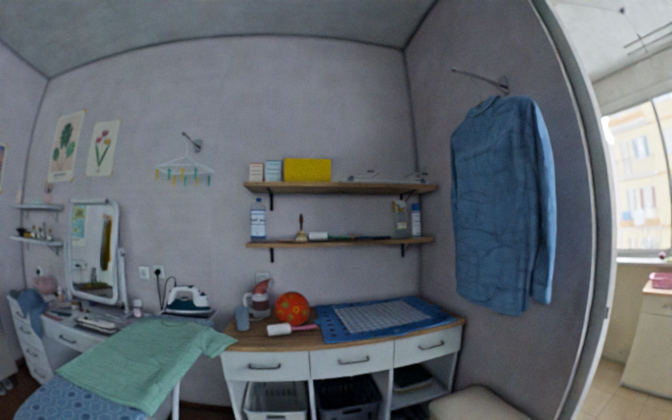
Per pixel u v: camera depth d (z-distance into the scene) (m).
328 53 1.576
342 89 1.568
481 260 0.770
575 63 0.484
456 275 0.900
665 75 0.507
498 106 0.670
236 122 1.402
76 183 1.091
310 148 1.484
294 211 1.430
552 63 0.553
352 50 1.618
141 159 1.243
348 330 1.020
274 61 1.488
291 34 1.519
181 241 1.267
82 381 0.294
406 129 1.637
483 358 0.877
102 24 0.846
